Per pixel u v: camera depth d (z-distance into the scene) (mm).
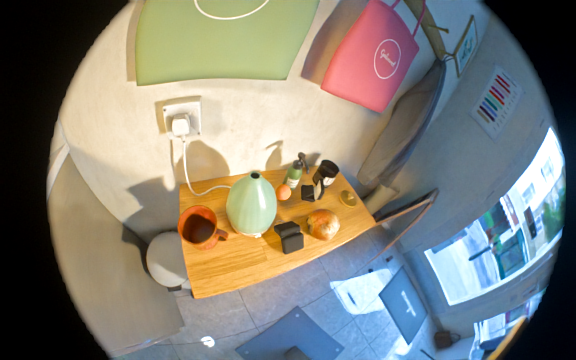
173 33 59
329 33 208
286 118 383
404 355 543
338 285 928
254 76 196
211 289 238
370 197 1326
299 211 464
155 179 287
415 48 217
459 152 721
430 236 1018
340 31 207
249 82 253
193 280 231
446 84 496
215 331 471
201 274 249
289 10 107
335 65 235
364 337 678
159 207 364
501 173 412
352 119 500
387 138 562
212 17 73
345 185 630
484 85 323
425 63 339
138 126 163
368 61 235
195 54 109
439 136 841
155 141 220
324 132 498
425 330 733
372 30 168
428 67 361
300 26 141
